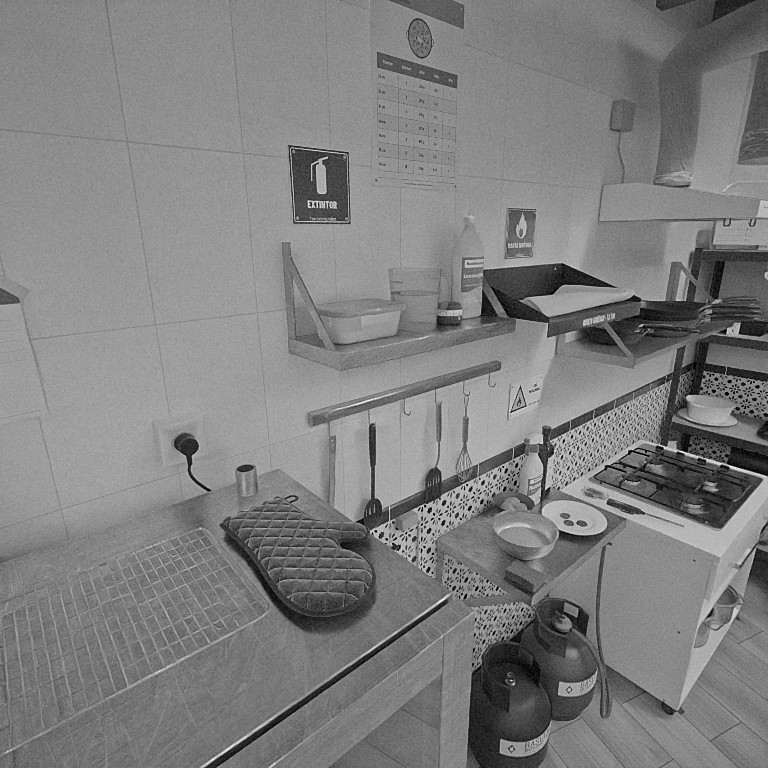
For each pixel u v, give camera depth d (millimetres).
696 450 2991
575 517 1674
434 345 1068
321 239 1054
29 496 803
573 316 1275
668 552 1756
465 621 626
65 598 662
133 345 855
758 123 1721
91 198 767
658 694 1900
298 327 1066
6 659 546
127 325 842
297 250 1023
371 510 1333
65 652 576
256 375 1026
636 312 1519
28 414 774
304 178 989
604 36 1567
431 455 1469
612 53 1618
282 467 1122
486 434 1636
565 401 1951
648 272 2191
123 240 809
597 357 1689
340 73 996
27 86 688
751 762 1736
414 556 1524
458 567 1705
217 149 874
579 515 1686
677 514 1853
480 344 1504
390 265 1197
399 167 1144
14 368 749
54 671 551
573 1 1427
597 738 1823
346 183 1056
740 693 1995
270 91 912
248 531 761
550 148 1513
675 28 1855
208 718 495
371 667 555
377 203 1130
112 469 879
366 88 1043
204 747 467
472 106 1257
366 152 1079
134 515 924
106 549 765
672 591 1774
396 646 583
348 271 1120
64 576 705
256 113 904
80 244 771
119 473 889
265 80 901
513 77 1333
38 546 829
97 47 730
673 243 2301
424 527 1524
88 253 781
